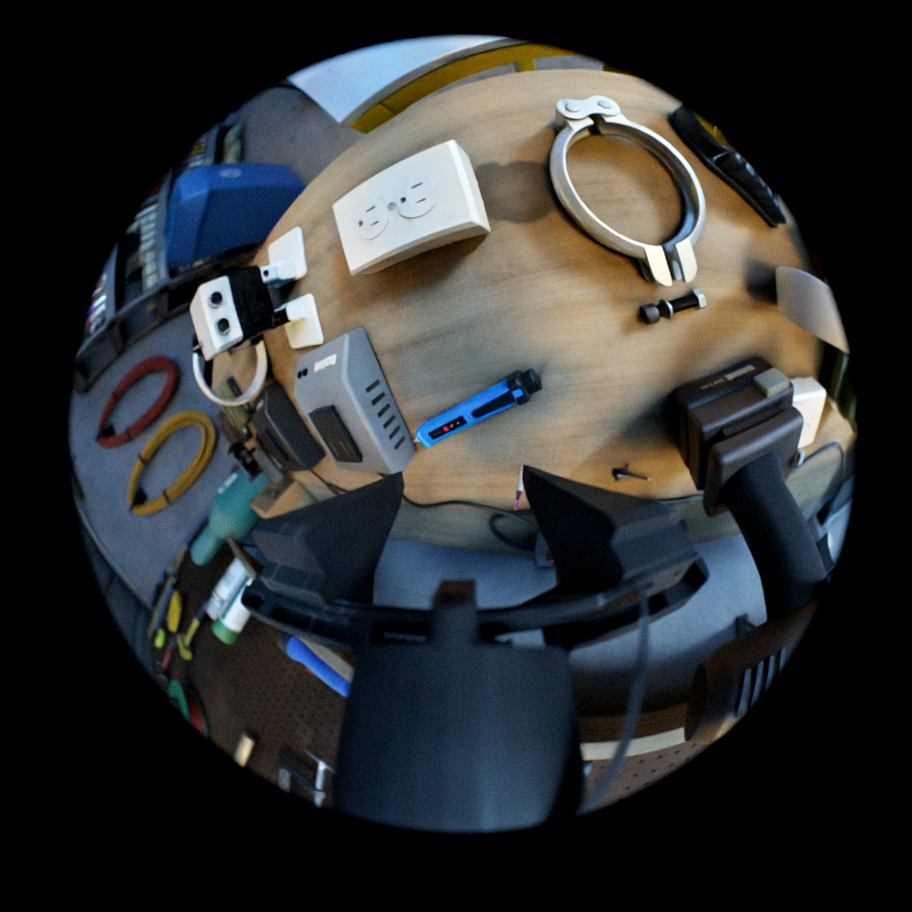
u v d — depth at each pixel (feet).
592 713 0.411
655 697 0.323
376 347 0.734
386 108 0.201
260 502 1.694
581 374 0.581
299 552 0.186
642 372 0.510
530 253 0.443
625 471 0.684
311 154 1.747
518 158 0.290
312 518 0.211
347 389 0.641
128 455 1.467
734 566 0.543
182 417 2.910
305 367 0.720
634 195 0.255
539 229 0.399
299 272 0.604
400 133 0.272
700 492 0.624
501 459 0.854
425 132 0.268
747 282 0.210
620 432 0.633
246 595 0.174
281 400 1.025
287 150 1.524
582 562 0.227
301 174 2.074
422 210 0.348
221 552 2.052
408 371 0.754
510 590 1.097
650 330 0.441
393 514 0.380
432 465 0.998
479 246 0.466
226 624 0.736
